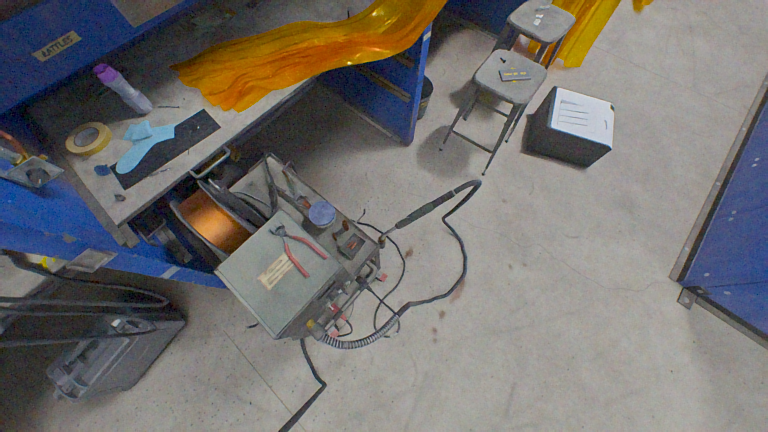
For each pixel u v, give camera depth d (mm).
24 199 590
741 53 2213
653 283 1533
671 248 1607
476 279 1566
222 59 1016
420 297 1535
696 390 1332
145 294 1580
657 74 2146
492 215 1717
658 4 2479
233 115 908
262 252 721
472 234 1672
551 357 1403
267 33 1068
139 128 878
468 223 1700
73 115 927
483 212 1727
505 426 1296
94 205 776
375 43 1397
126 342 1201
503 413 1316
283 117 2072
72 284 1614
